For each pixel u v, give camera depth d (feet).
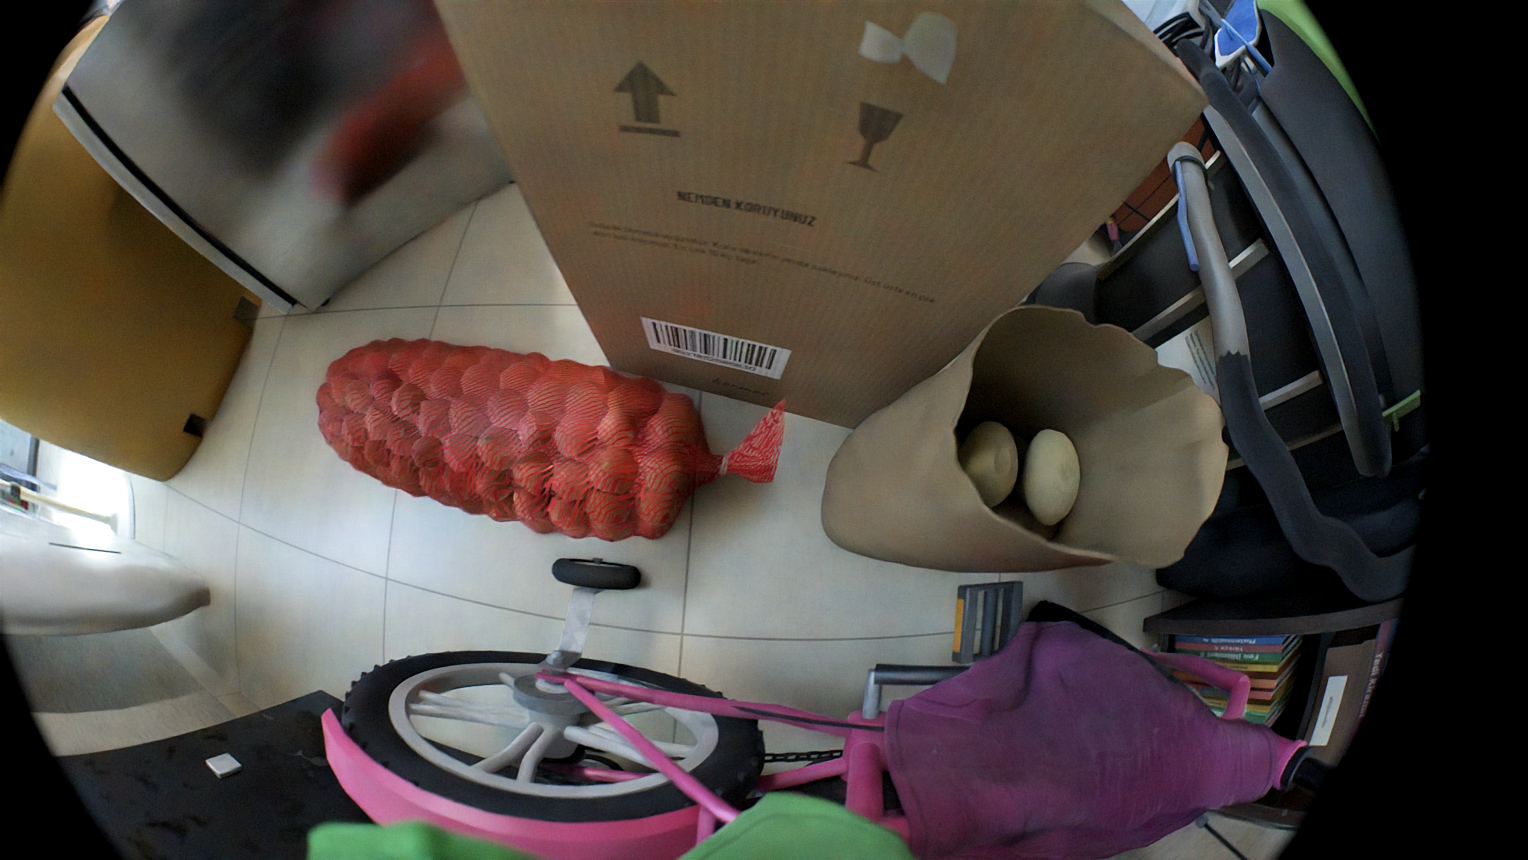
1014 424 1.459
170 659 1.332
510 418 1.612
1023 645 0.964
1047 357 0.952
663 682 1.615
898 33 0.436
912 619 1.841
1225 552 1.136
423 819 0.494
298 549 1.957
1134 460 0.916
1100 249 2.453
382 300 2.404
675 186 0.893
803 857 0.361
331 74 1.237
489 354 1.810
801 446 2.091
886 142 0.638
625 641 1.855
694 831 0.637
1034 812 0.510
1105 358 0.854
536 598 1.912
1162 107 0.300
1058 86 0.389
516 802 0.620
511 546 1.982
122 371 1.225
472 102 1.903
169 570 1.506
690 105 0.678
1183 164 0.711
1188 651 1.296
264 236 1.664
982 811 0.561
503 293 2.370
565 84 0.667
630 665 1.772
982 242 0.766
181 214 1.119
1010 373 1.076
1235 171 0.493
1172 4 1.914
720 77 0.607
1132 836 0.363
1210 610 1.291
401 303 2.388
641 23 0.527
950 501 0.839
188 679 1.308
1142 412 0.887
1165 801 0.308
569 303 2.335
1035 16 0.311
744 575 1.932
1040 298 1.798
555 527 1.852
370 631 1.839
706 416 2.142
